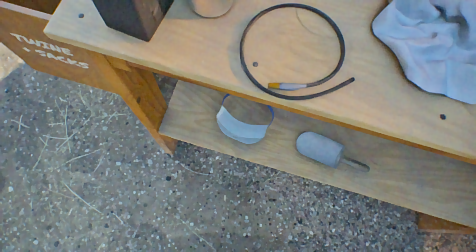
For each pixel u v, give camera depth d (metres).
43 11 0.781
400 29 0.419
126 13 0.368
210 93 0.962
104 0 0.360
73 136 1.241
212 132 0.919
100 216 1.141
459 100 0.411
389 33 0.428
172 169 1.214
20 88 1.303
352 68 0.421
